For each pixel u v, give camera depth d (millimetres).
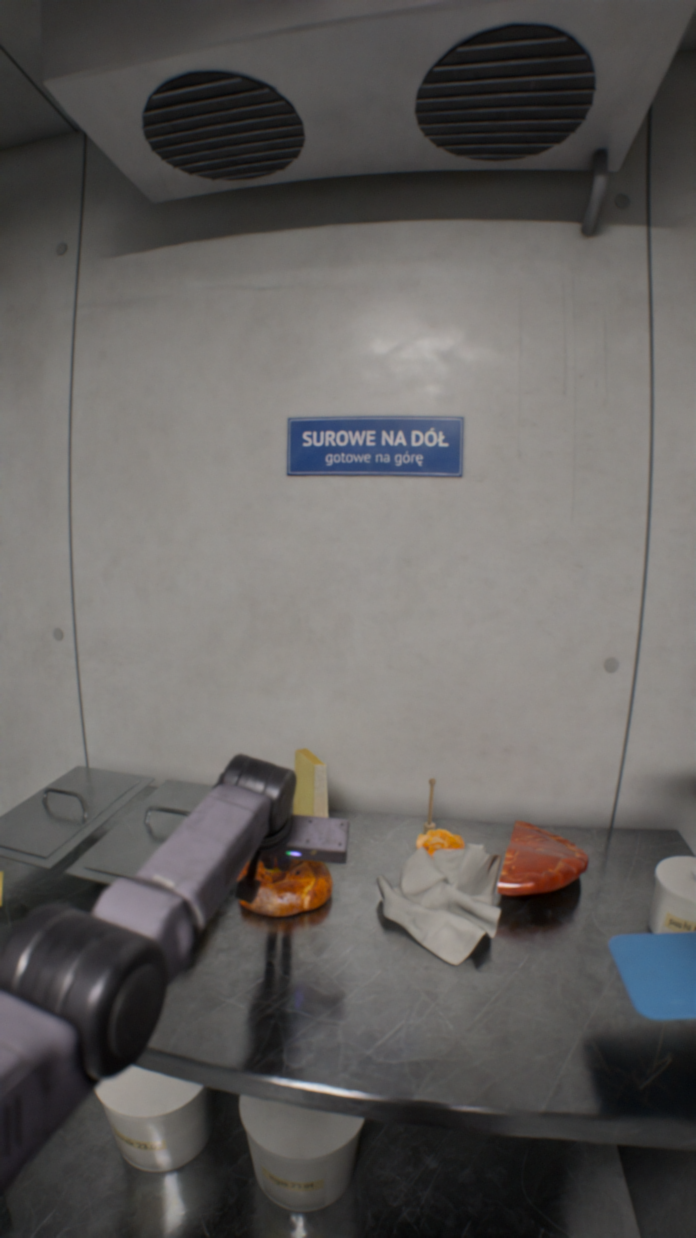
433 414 915
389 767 1049
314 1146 787
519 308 852
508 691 982
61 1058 260
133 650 1097
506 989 610
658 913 677
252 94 596
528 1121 445
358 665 1021
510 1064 502
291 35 513
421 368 902
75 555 1082
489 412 898
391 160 744
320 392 939
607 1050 507
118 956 309
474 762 1018
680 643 911
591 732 969
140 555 1056
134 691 1115
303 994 607
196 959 655
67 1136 917
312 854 687
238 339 944
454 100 601
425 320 884
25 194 951
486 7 476
